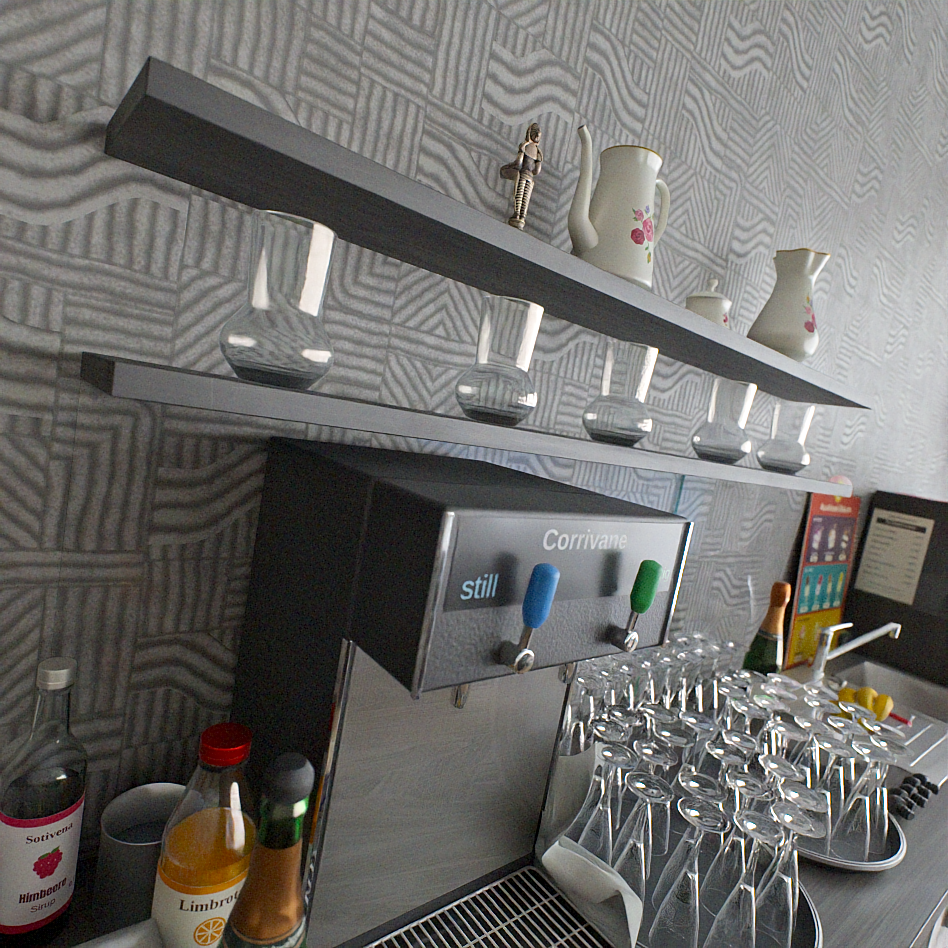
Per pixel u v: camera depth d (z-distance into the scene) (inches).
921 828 42.97
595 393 43.45
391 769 23.48
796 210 56.13
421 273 32.49
